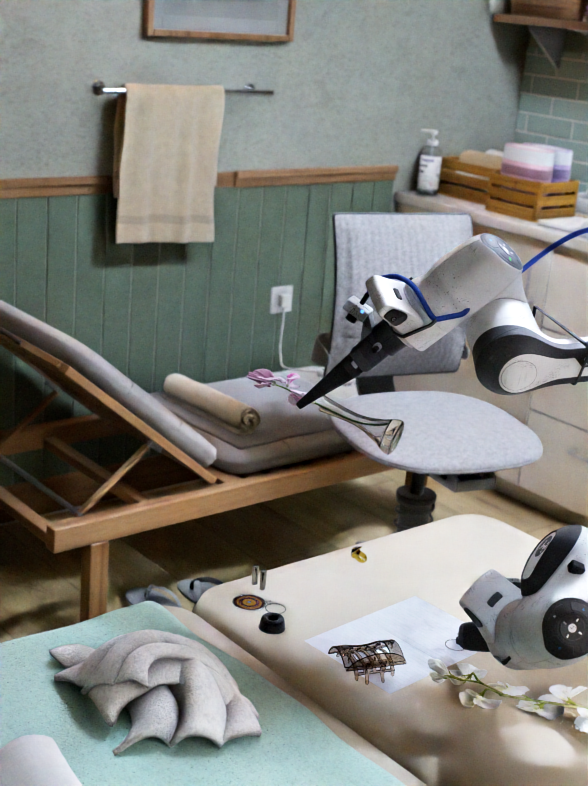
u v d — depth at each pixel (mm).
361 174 3916
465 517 2226
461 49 4054
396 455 2668
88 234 3358
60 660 1624
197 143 3402
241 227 3685
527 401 3748
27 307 3304
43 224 3261
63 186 3255
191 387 3374
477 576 1998
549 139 4226
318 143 3784
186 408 3391
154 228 3383
